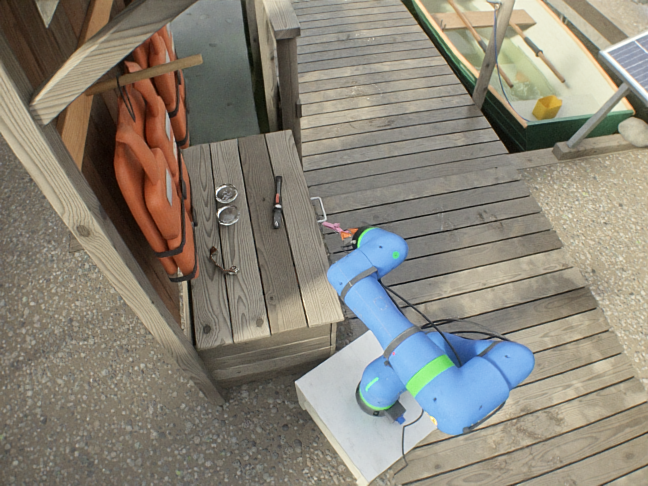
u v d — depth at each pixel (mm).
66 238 2324
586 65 3330
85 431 1753
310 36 3440
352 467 1569
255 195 1795
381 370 1328
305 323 1480
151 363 1934
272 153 1931
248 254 1635
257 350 1574
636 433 1729
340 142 2724
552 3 4456
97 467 1672
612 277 2179
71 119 747
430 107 2923
